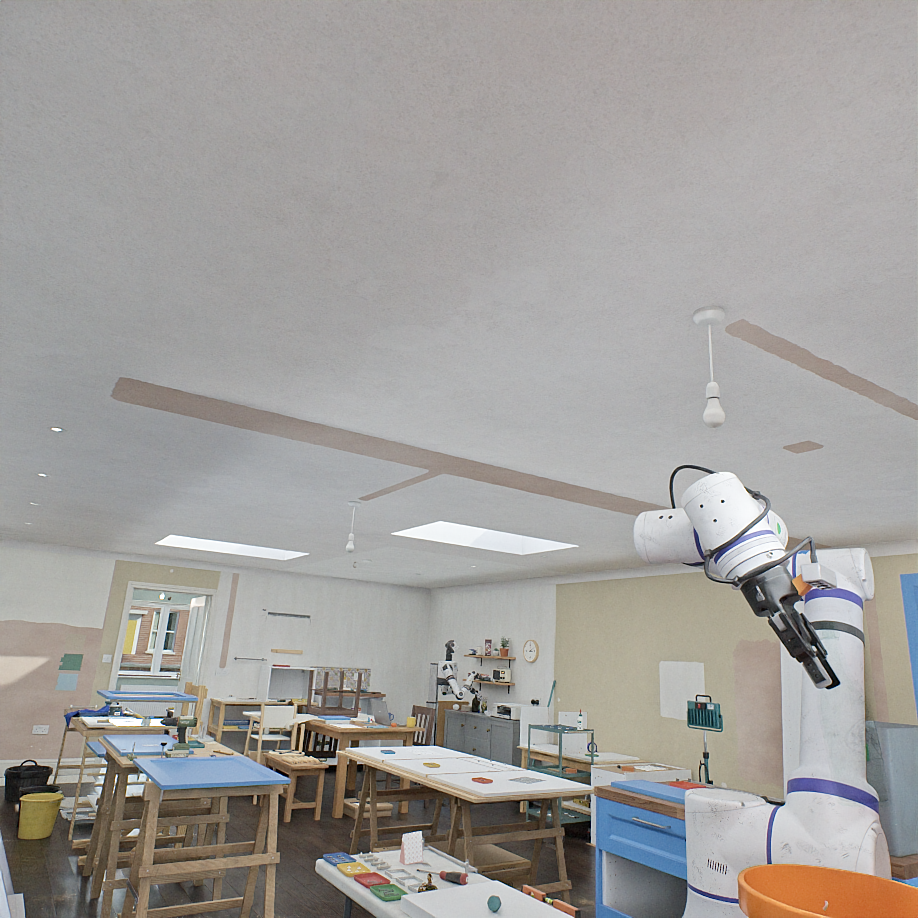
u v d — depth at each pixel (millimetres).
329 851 5039
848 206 1469
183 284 1943
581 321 2024
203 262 1826
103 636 7745
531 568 7363
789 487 3662
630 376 2385
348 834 5540
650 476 3604
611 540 5479
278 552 7831
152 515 5532
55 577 7606
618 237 1619
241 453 3611
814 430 2802
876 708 4838
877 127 1255
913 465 3177
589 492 4007
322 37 1136
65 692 7439
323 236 1681
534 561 6845
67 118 1346
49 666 7407
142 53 1187
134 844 4385
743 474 3473
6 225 1710
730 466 3351
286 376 2557
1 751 7032
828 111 1226
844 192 1427
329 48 1156
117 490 4678
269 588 8889
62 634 7533
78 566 7750
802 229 1553
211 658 8327
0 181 1545
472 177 1446
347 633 9350
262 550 7734
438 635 9796
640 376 2381
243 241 1721
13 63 1223
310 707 7412
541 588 8118
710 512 1074
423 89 1229
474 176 1443
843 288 1777
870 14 1044
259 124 1333
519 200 1509
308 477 4032
